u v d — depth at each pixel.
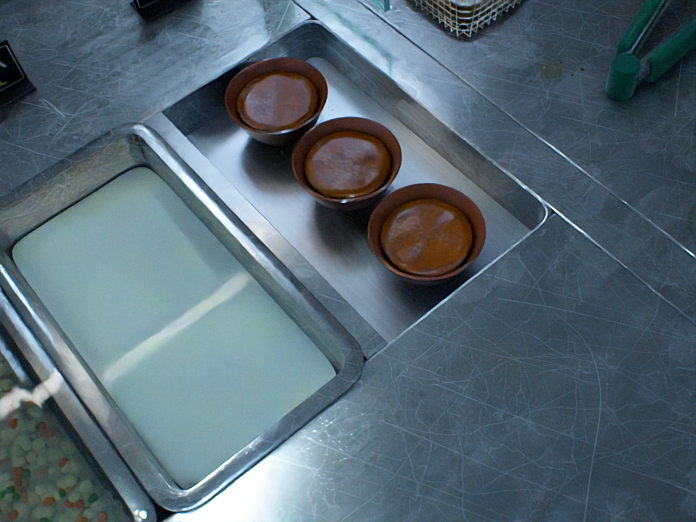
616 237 0.637
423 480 0.548
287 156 0.759
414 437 0.564
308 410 0.576
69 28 0.803
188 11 0.805
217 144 0.773
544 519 0.530
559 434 0.558
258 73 0.767
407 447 0.561
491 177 0.700
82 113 0.743
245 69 0.759
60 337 0.620
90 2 0.821
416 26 0.773
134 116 0.737
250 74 0.763
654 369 0.578
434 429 0.566
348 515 0.540
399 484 0.548
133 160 0.746
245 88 0.757
